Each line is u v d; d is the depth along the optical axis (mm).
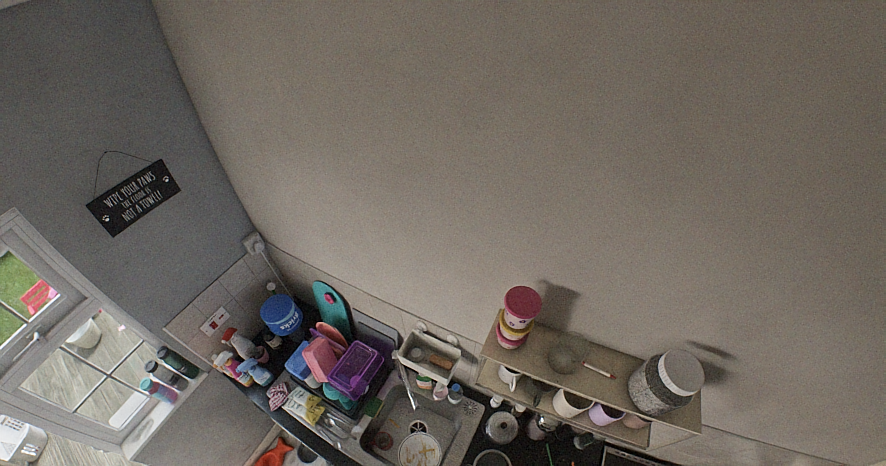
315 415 1172
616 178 423
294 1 453
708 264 427
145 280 877
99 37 526
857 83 183
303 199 901
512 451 1094
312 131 671
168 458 1042
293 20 483
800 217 303
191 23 601
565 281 615
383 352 1332
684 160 354
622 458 1020
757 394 541
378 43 451
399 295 1018
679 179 374
